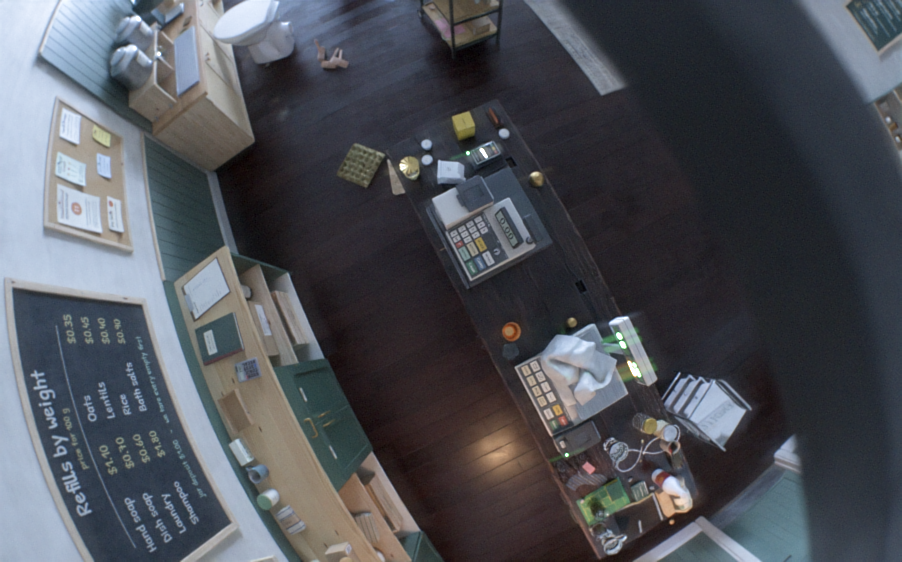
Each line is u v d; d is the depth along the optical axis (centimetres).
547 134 279.4
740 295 265.2
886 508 5.5
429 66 287.0
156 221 173.7
